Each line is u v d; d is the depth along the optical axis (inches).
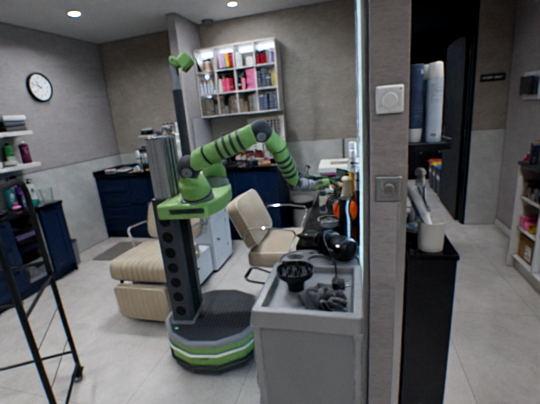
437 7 134.36
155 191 73.20
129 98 181.16
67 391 76.60
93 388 76.92
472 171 147.06
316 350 39.32
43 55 145.11
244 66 150.29
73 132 161.16
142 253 102.81
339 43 146.65
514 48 129.05
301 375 40.98
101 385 77.66
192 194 65.44
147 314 97.53
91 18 135.31
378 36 40.19
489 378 69.05
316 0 140.58
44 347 93.46
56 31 147.30
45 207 128.53
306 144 163.26
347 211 55.12
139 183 167.81
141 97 179.12
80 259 152.92
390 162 44.07
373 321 51.45
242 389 73.07
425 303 49.22
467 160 146.60
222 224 134.43
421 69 41.82
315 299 40.25
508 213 137.40
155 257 98.72
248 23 154.12
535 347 75.94
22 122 126.42
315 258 54.08
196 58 156.04
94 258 155.60
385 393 54.70
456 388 67.59
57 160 152.26
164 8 132.76
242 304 87.45
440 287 47.93
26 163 130.11
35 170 141.48
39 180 142.87
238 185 152.41
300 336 39.33
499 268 112.55
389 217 46.20
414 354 52.11
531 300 93.41
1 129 120.23
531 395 63.78
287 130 163.90
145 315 97.89
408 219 61.23
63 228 137.11
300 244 58.24
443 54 235.38
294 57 153.25
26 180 137.05
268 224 106.24
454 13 133.41
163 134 176.93
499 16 128.61
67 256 139.18
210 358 74.99
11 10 116.54
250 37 155.71
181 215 67.09
